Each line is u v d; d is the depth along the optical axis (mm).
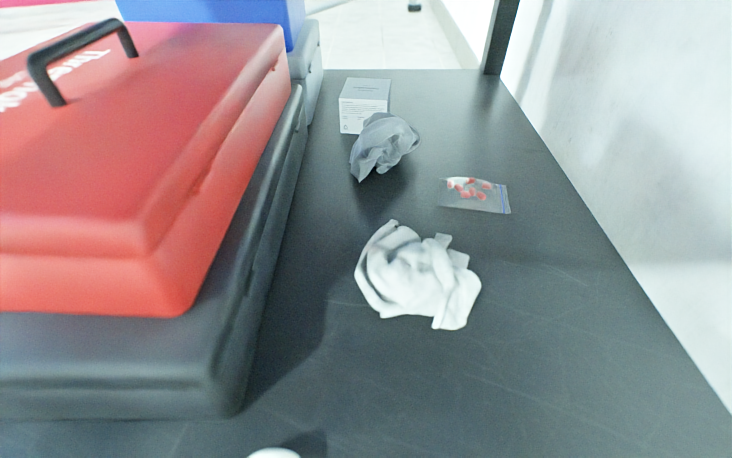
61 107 271
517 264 385
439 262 318
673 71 396
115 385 225
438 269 317
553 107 647
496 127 602
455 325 325
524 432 267
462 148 554
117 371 215
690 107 374
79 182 202
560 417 274
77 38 284
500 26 703
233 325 261
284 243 411
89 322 238
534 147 555
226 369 248
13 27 1642
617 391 288
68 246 190
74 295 223
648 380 294
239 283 272
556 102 637
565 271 377
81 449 262
